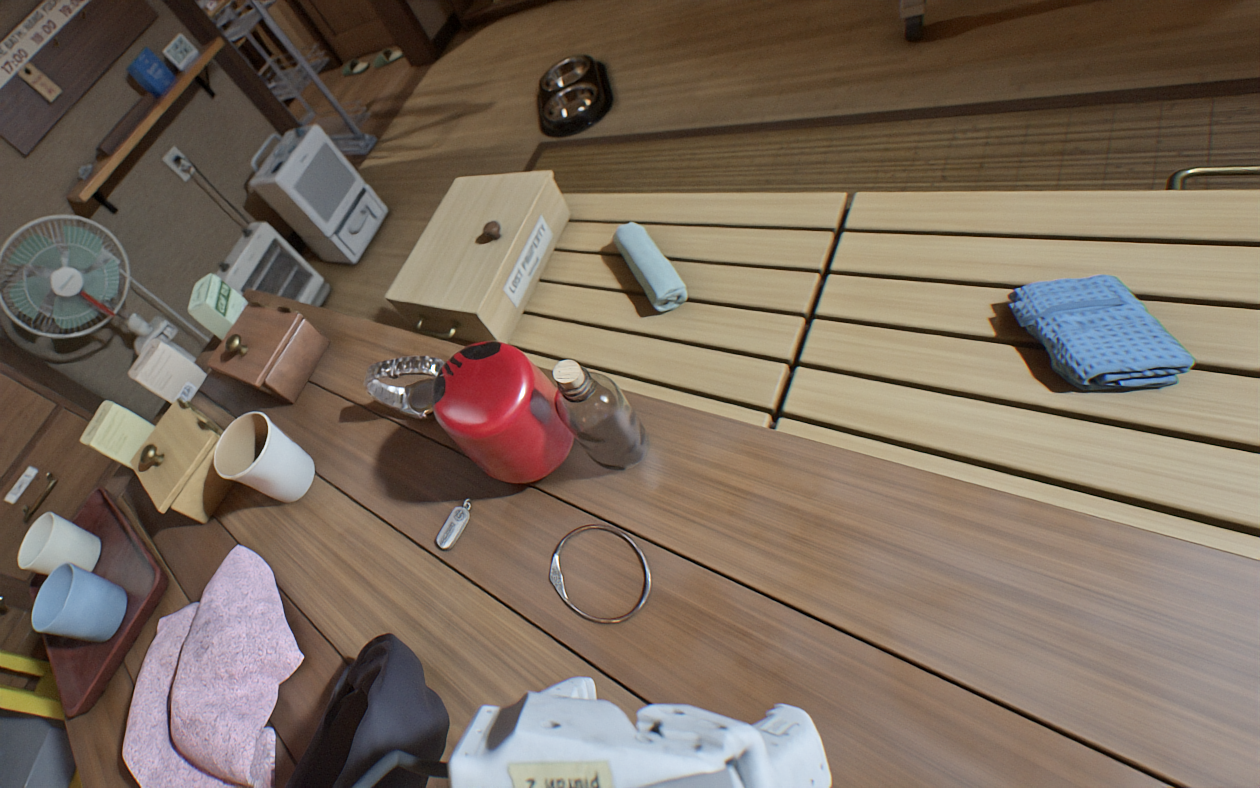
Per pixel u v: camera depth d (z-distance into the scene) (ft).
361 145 8.305
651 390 2.142
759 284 2.121
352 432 1.690
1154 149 2.613
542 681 0.993
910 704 0.712
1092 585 0.675
